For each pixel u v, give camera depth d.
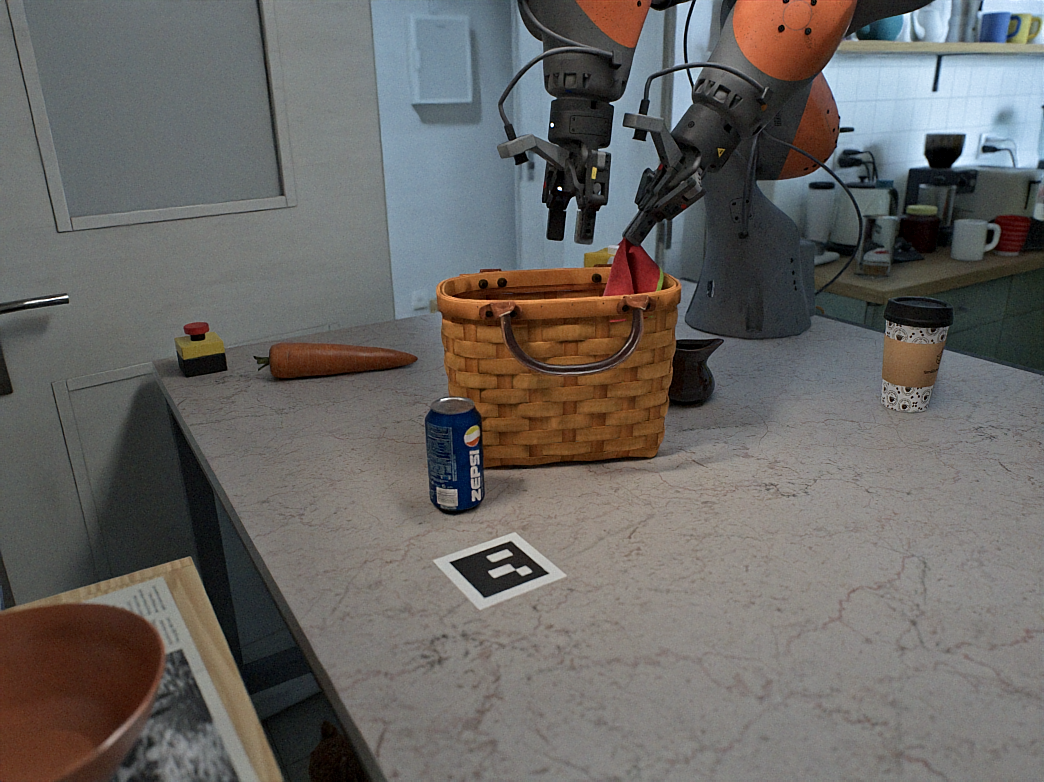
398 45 3.853
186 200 1.445
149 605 0.717
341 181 1.608
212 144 1.448
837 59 2.374
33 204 1.281
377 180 1.659
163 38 1.353
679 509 0.887
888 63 2.497
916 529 0.837
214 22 1.397
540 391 0.934
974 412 1.129
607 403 0.951
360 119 1.600
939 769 0.545
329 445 1.067
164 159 1.403
